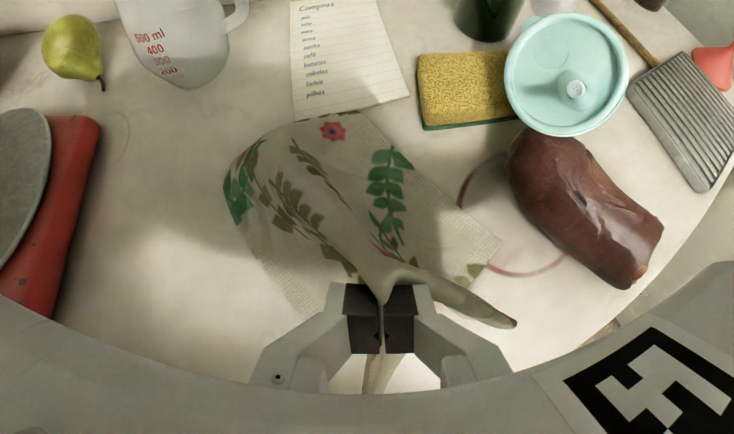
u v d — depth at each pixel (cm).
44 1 10.3
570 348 8.2
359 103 20.8
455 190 17.3
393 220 14.3
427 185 17.2
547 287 12.1
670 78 27.9
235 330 5.7
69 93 9.8
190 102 16.3
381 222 13.6
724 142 20.9
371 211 13.9
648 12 42.2
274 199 10.9
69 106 9.1
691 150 20.0
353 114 19.7
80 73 10.4
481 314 5.7
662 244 14.0
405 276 5.8
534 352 8.2
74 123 7.3
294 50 23.2
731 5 70.8
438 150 19.6
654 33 37.6
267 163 11.4
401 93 22.5
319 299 9.3
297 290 9.3
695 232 34.8
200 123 15.4
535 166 14.8
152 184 9.9
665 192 17.9
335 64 23.2
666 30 39.0
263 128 17.2
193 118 15.4
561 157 14.7
